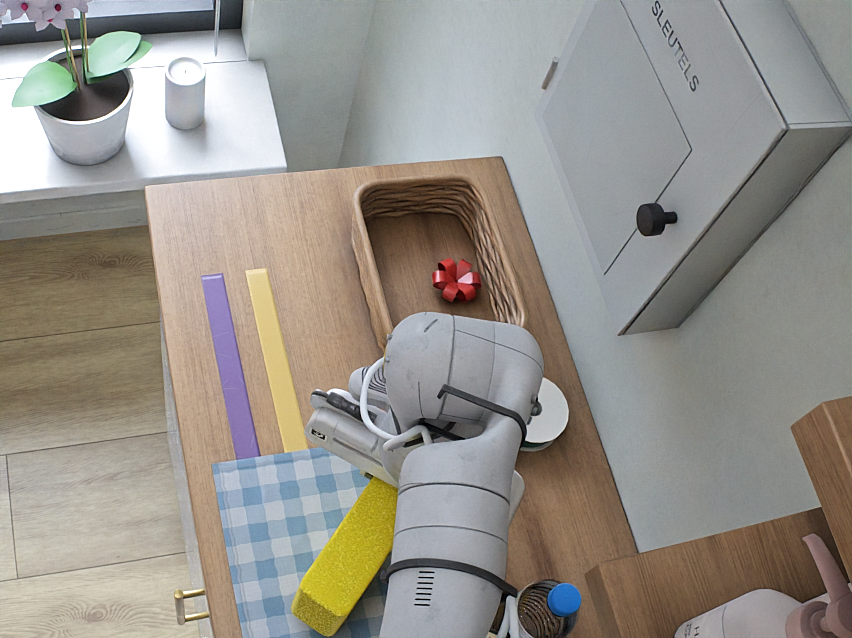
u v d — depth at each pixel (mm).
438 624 525
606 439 1064
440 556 548
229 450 977
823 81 651
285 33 1714
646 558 669
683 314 866
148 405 1921
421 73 1508
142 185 1595
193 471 959
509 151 1221
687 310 860
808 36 673
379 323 1033
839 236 673
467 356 611
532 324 1125
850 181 654
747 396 804
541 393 1051
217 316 1046
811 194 696
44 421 1859
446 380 609
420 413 627
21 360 1908
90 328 1974
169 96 1582
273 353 1039
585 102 871
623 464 1032
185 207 1104
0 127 1573
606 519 1026
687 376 892
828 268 689
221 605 902
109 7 1677
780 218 735
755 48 651
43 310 1970
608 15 810
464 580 541
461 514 560
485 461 581
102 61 1481
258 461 977
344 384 1039
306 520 958
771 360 767
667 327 885
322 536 954
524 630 823
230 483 960
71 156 1539
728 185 684
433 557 548
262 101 1710
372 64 1763
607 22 813
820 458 425
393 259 1122
